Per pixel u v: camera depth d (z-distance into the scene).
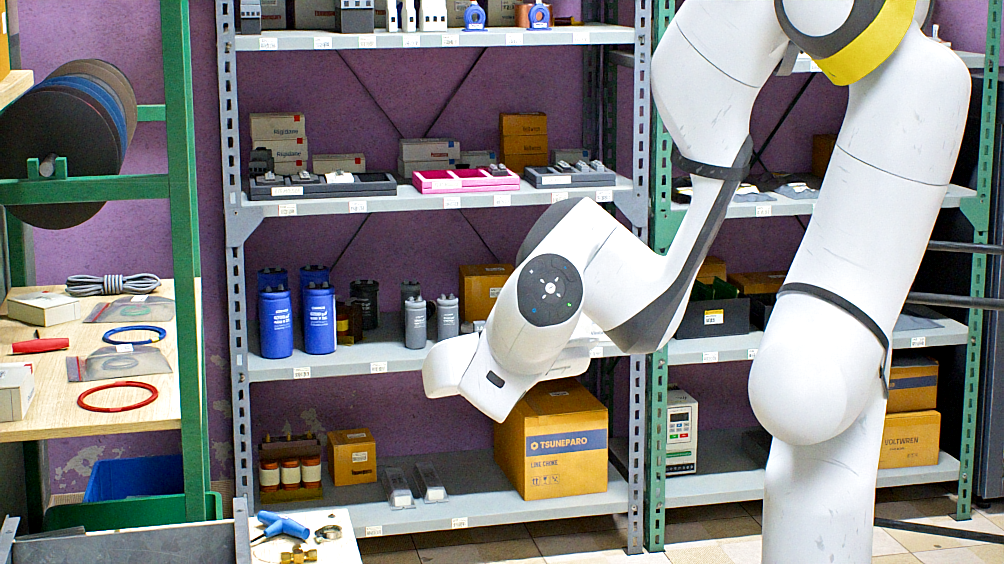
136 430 2.060
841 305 1.249
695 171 1.374
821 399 1.226
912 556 3.391
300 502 3.381
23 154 2.006
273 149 3.313
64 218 2.035
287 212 3.063
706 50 1.320
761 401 1.255
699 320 3.459
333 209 3.085
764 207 3.318
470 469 3.592
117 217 3.431
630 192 3.229
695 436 3.525
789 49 1.319
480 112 3.588
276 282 3.359
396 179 3.378
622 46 3.641
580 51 3.618
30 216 2.024
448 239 3.631
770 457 1.389
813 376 1.226
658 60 1.362
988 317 3.550
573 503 3.368
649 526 3.409
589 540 3.491
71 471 3.521
